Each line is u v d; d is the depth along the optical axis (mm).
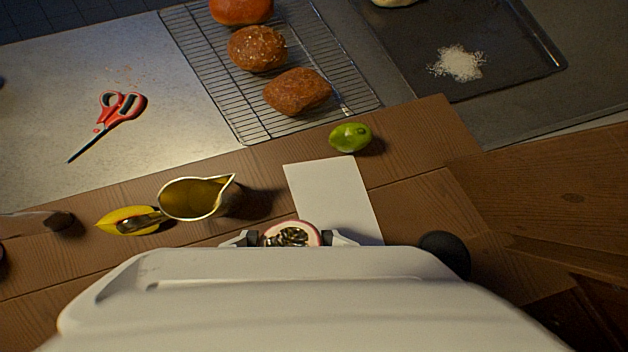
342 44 393
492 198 252
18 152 352
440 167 293
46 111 361
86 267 263
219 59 378
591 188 163
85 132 360
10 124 357
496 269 280
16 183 347
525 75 395
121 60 375
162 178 277
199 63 379
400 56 390
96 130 349
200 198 263
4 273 259
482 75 392
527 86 397
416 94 370
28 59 369
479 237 284
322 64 387
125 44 378
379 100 365
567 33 412
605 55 409
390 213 283
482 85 390
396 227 281
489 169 234
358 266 125
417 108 300
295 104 319
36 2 1295
